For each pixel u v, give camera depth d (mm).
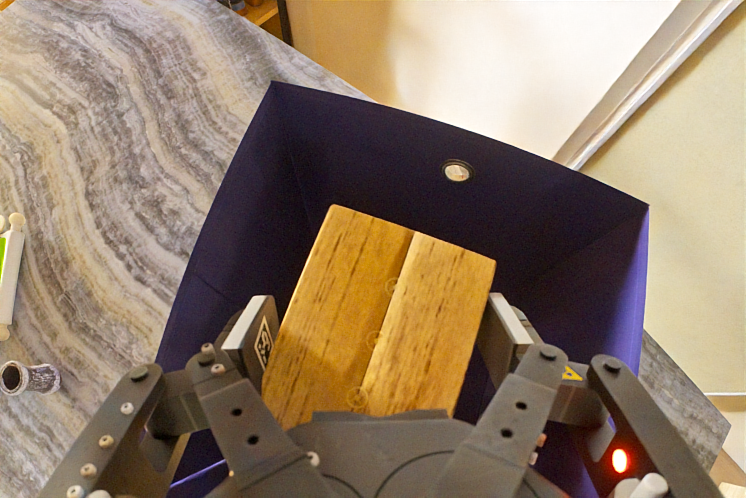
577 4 546
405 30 845
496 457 58
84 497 52
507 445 61
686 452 63
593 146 766
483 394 527
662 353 581
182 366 217
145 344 487
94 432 65
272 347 124
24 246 478
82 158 507
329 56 1114
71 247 488
